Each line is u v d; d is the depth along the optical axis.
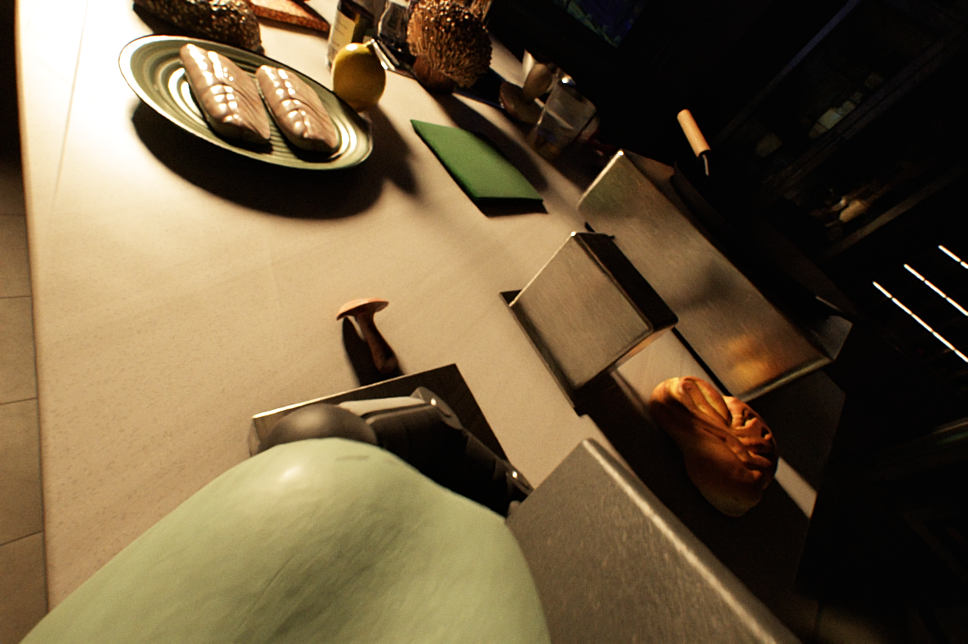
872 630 0.459
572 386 0.361
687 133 0.804
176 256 0.251
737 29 2.862
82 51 0.323
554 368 0.368
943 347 2.626
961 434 0.562
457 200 0.484
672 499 0.344
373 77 0.444
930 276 2.514
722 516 0.364
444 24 0.597
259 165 0.343
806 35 3.034
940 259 2.683
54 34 0.319
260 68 0.396
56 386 0.182
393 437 0.070
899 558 0.598
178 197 0.280
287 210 0.326
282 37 0.522
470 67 0.658
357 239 0.347
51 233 0.223
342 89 0.446
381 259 0.347
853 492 0.655
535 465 0.292
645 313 0.307
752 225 0.748
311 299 0.283
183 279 0.244
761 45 3.035
